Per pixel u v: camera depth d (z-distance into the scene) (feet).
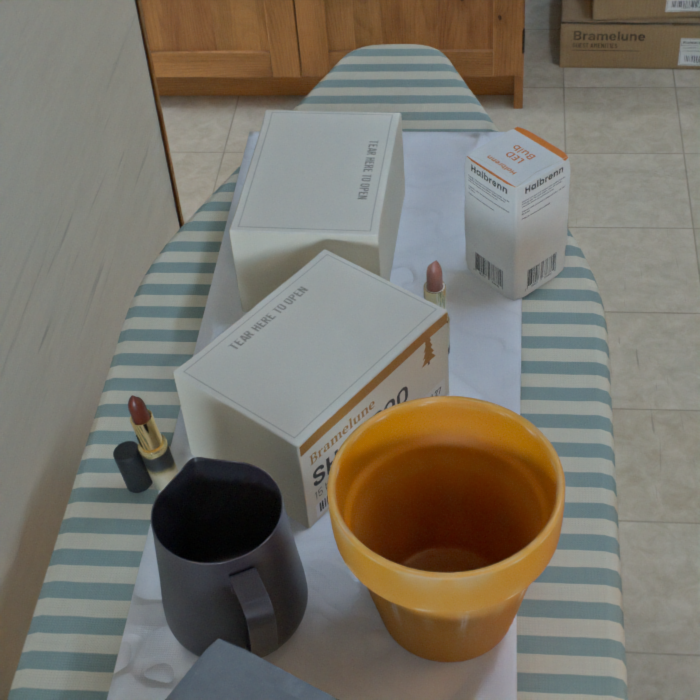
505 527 2.937
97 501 3.274
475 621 2.706
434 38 8.929
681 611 6.340
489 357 3.520
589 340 3.555
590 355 3.516
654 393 7.332
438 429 2.892
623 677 2.855
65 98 4.262
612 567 3.047
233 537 3.080
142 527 3.208
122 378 3.567
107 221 4.729
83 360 4.490
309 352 3.160
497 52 8.924
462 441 2.897
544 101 9.334
